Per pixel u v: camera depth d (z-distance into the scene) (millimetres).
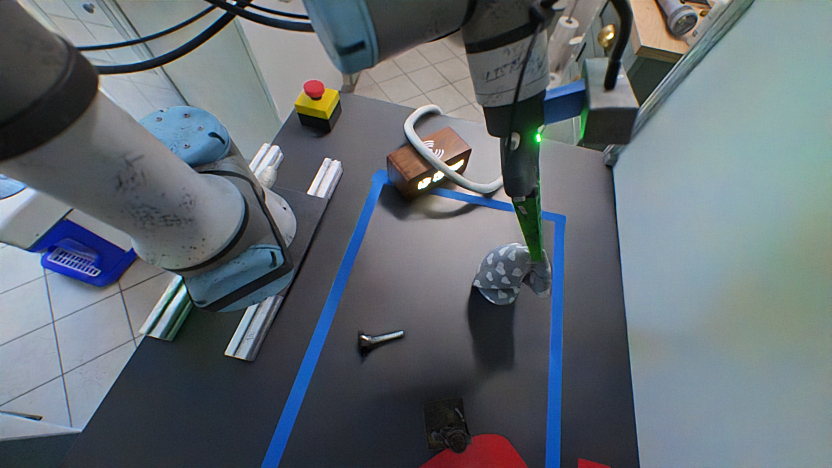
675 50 638
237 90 1045
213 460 383
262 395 421
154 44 947
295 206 523
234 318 463
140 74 1056
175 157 216
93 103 158
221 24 296
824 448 251
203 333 450
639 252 534
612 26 807
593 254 579
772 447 285
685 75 520
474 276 534
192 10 832
